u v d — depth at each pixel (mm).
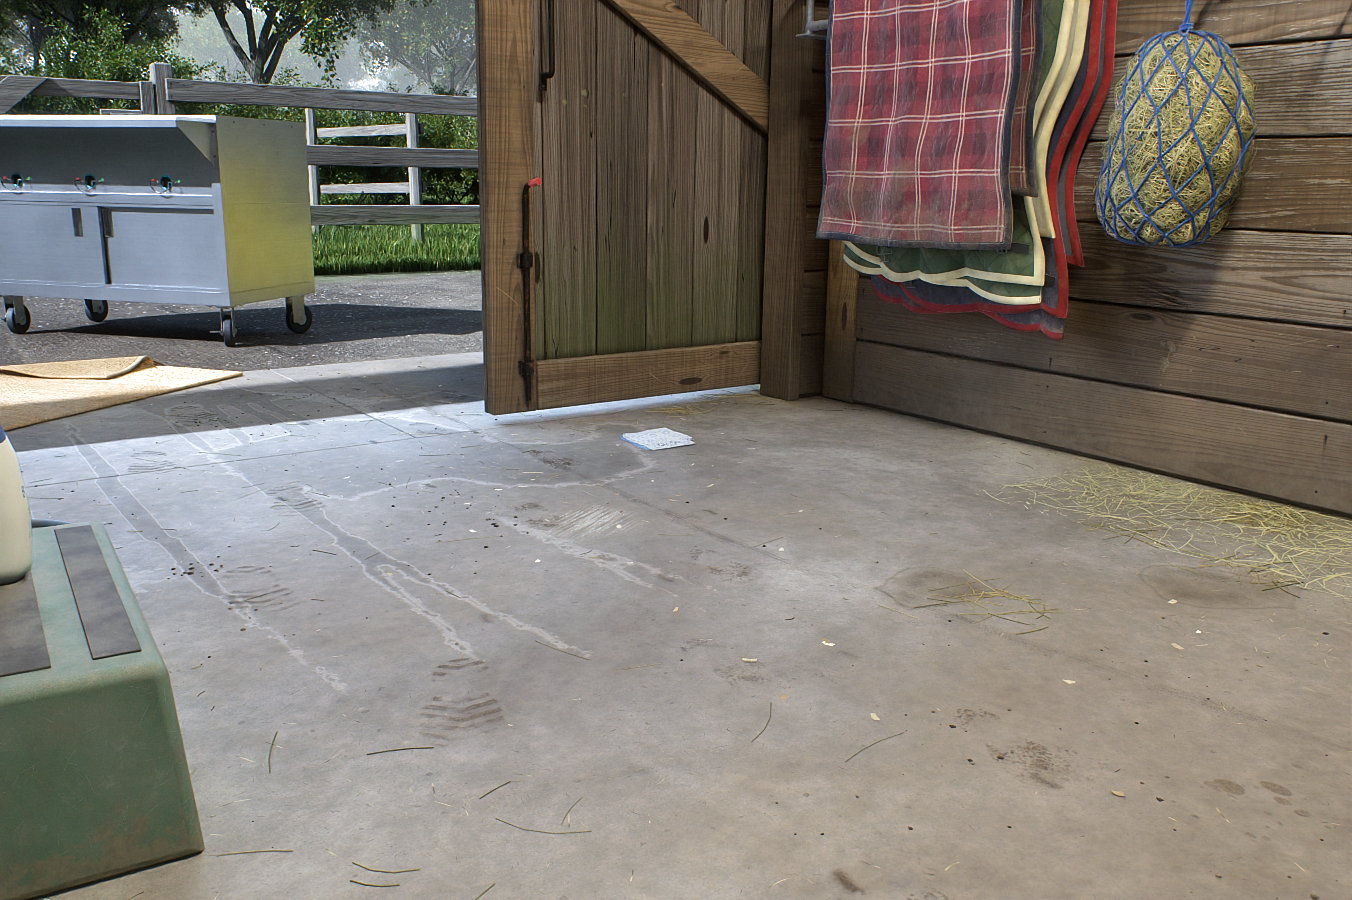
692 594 1935
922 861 1186
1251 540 2276
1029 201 2702
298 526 2272
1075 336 2905
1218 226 2430
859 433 3183
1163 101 2355
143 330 4997
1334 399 2413
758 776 1349
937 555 2156
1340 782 1356
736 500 2503
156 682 1114
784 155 3493
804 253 3541
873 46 2901
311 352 4461
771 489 2595
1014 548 2204
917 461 2875
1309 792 1332
